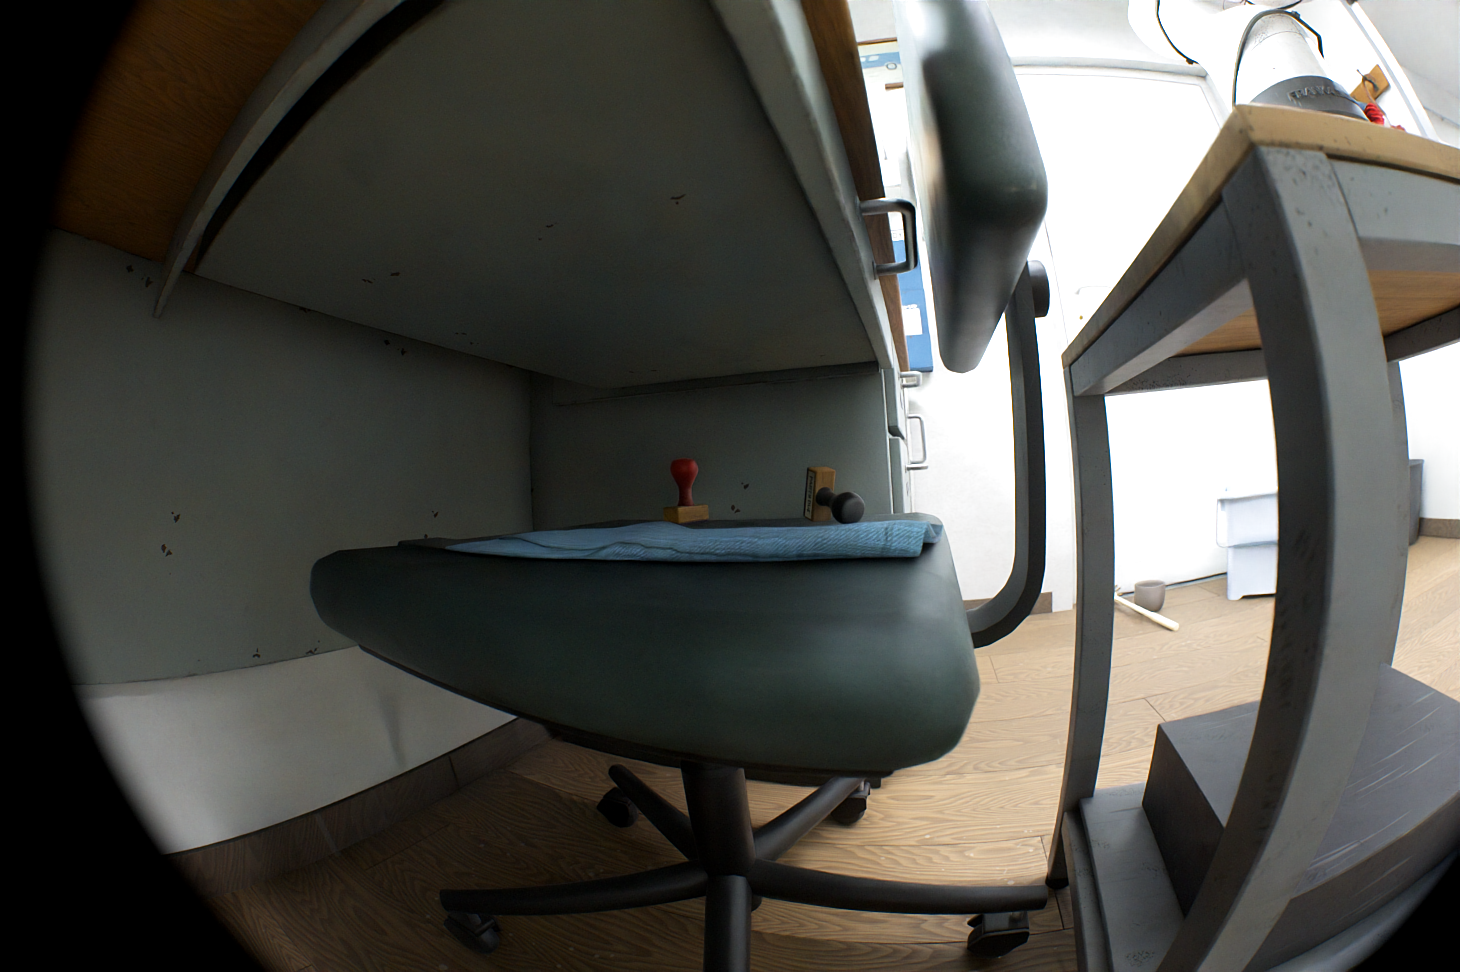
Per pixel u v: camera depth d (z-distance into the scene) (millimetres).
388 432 527
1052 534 1471
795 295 414
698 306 424
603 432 791
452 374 653
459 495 646
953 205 203
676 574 251
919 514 510
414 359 580
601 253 303
